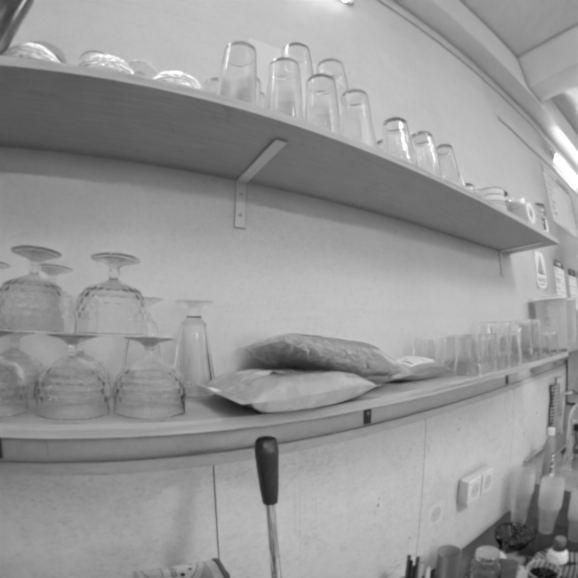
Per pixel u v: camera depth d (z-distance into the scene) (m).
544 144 1.921
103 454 0.493
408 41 1.147
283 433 0.668
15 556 0.367
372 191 0.738
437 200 0.771
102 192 0.546
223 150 0.562
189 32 0.664
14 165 0.465
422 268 0.951
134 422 0.337
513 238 1.053
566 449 1.196
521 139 1.627
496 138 1.418
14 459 0.414
